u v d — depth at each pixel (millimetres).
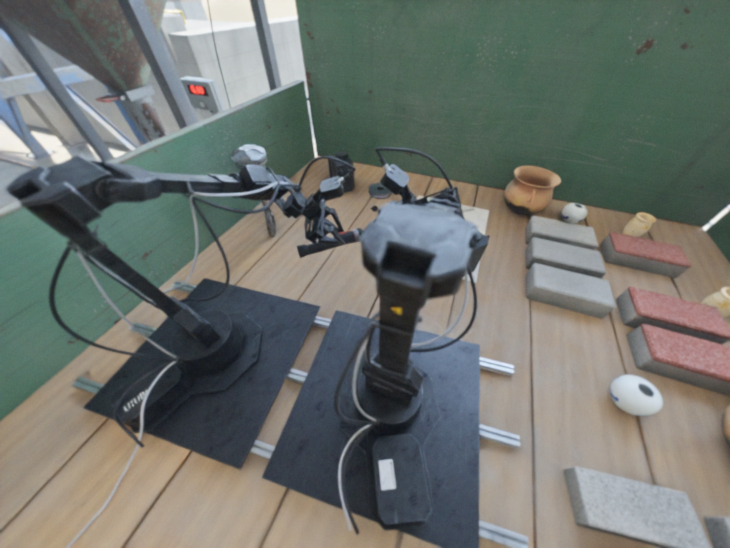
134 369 609
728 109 789
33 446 529
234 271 854
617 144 940
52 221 306
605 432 549
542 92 918
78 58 1197
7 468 505
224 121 866
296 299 779
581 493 453
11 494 479
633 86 829
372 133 1235
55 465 508
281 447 507
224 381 582
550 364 648
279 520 458
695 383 606
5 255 509
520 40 851
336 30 1012
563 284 742
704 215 988
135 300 758
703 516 461
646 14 727
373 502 447
